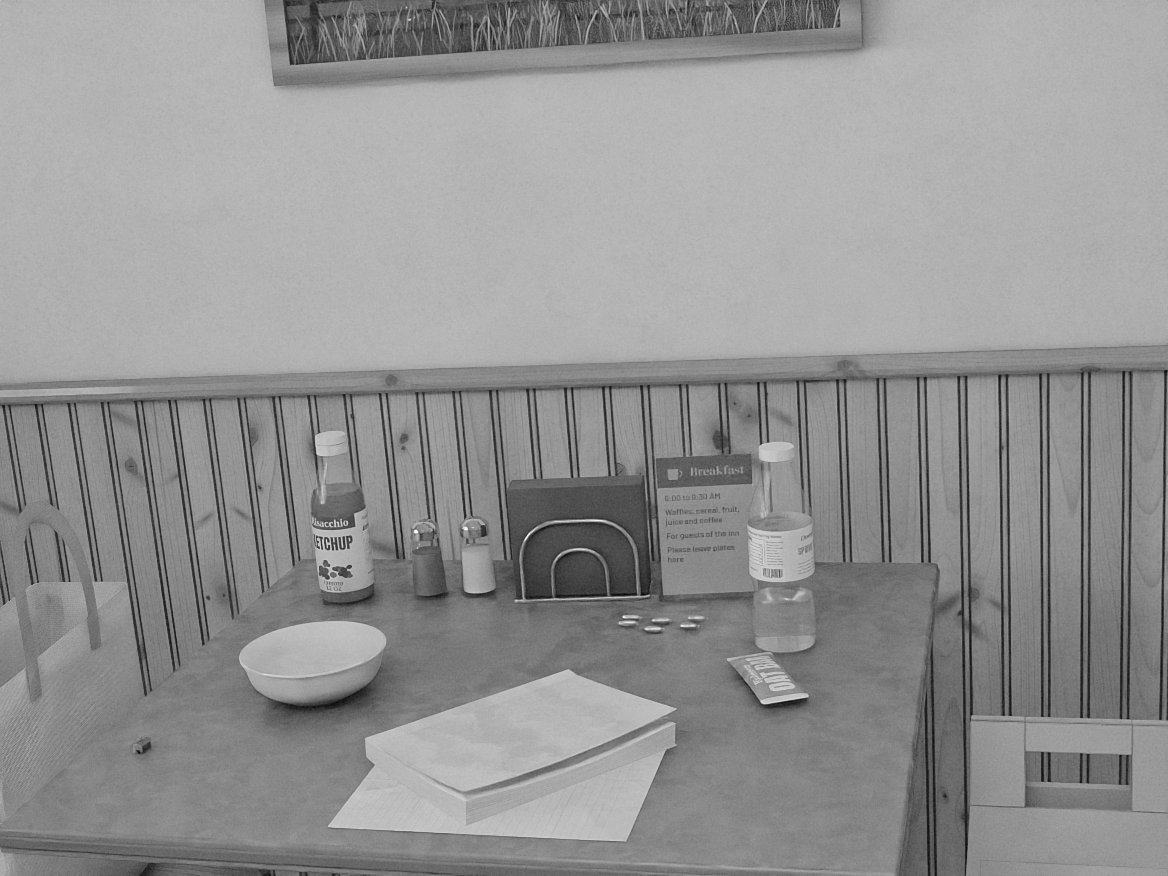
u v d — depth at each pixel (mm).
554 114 1976
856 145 1925
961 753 2093
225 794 1524
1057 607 2024
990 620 2042
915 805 2121
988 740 1867
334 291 2079
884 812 1403
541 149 1990
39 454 2209
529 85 1972
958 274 1943
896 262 1951
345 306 2082
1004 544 2016
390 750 1531
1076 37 1853
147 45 2040
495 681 1725
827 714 1592
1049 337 1943
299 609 1967
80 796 1540
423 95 1997
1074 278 1921
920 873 2144
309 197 2054
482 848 1396
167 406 2159
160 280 2116
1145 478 1965
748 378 2003
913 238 1941
